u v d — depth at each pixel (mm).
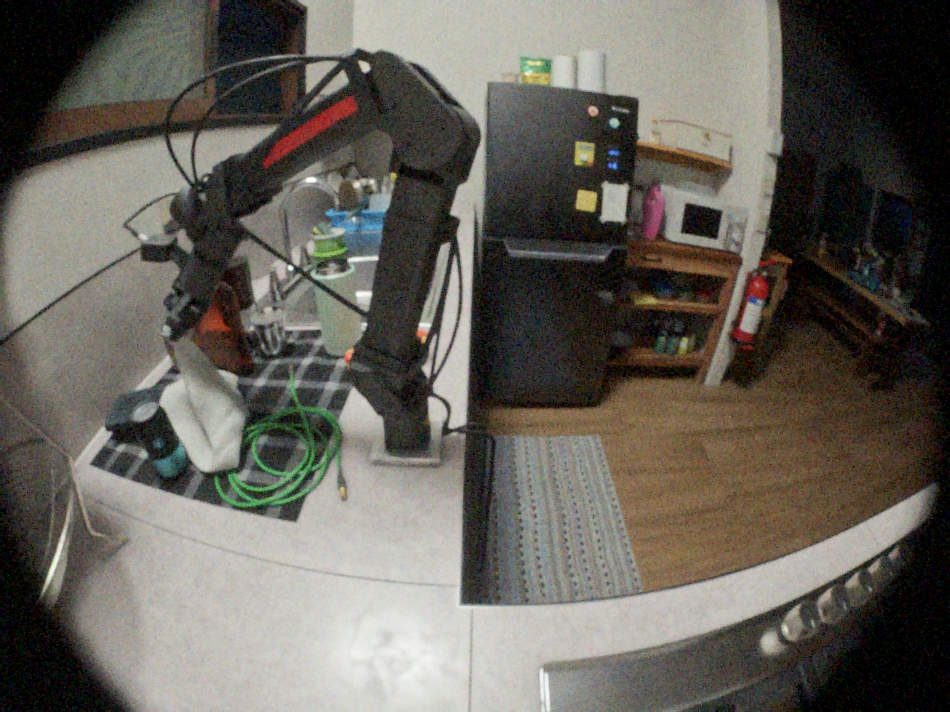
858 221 3474
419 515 408
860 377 2126
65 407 376
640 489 1473
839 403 1857
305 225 1389
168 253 380
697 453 1625
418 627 294
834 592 209
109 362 493
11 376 258
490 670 257
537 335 1698
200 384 452
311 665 247
